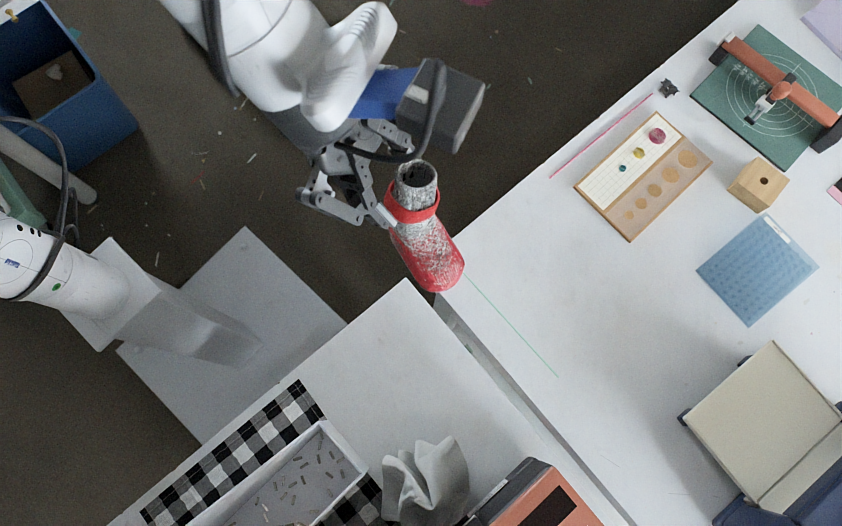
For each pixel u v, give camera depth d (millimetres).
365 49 351
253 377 1715
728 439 759
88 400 1708
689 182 913
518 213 906
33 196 1876
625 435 819
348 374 839
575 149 936
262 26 339
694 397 833
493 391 834
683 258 888
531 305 868
